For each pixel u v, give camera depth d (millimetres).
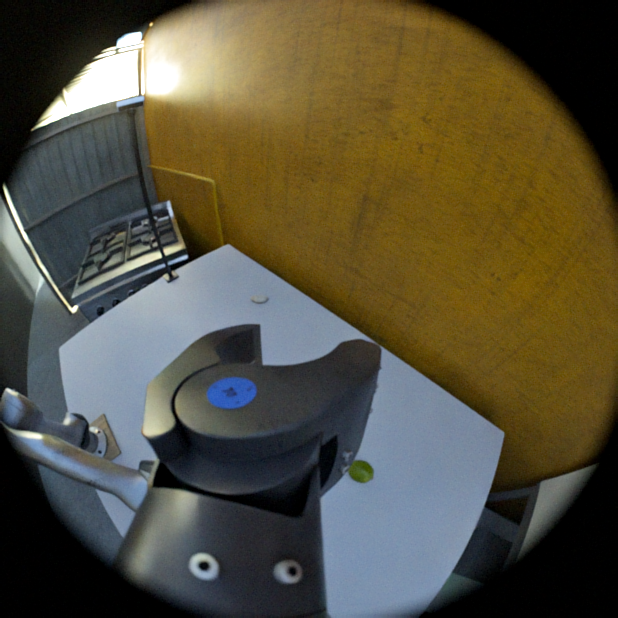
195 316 718
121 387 487
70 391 413
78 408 390
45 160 643
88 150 976
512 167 252
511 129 206
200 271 890
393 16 160
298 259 880
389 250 587
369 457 464
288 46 339
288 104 490
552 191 210
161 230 1171
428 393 601
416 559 252
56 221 1051
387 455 468
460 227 412
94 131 903
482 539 481
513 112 179
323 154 541
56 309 1561
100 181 1266
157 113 1001
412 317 650
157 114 1009
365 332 840
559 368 327
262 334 702
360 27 219
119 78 1019
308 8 213
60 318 1496
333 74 356
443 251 475
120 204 1596
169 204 1501
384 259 615
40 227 919
